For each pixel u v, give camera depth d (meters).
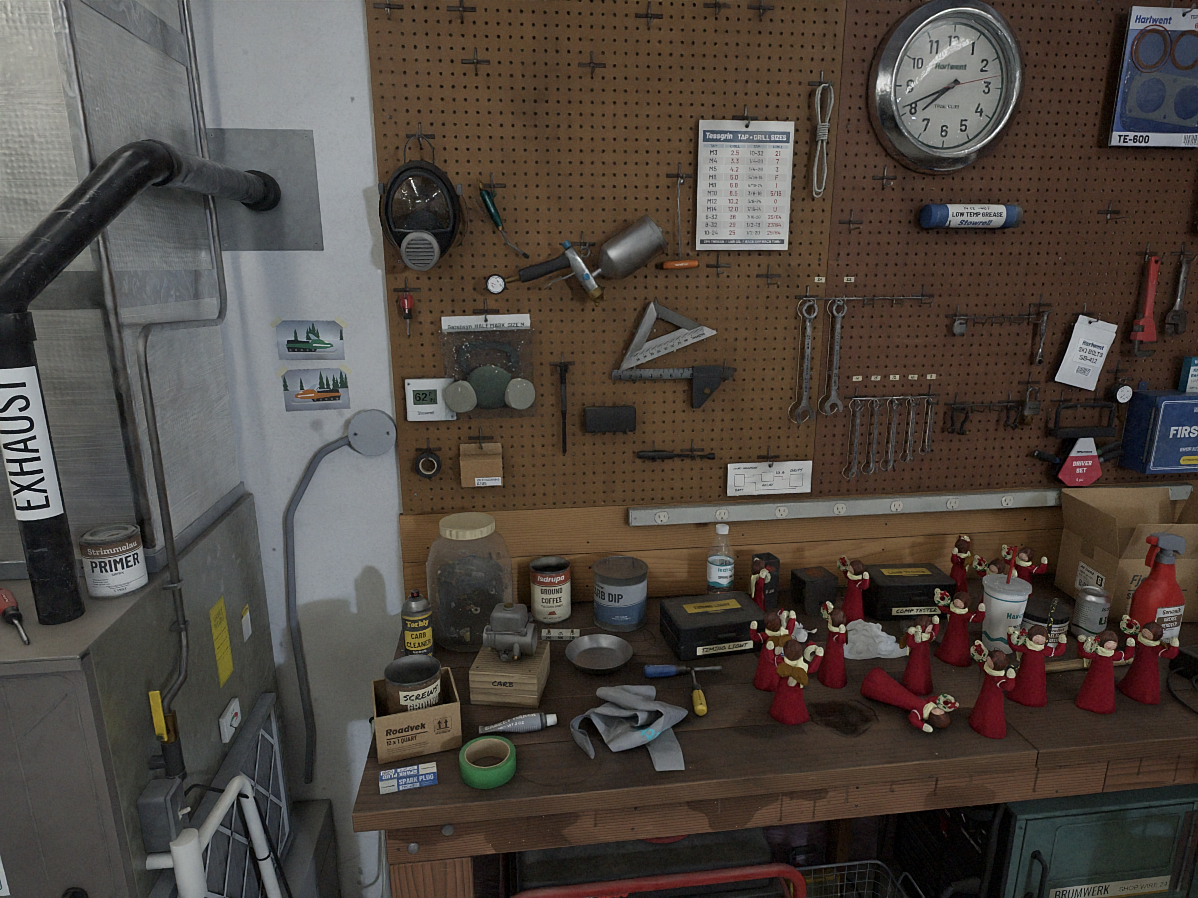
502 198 1.658
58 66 1.087
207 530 1.491
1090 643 1.417
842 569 1.810
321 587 1.855
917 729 1.396
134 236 1.253
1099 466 1.967
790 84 1.675
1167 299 1.926
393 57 1.561
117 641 1.117
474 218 1.661
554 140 1.642
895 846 2.023
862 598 1.895
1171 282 1.916
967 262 1.833
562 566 1.870
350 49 1.569
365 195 1.643
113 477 1.242
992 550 2.049
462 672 1.598
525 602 1.910
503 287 1.638
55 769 1.060
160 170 1.089
